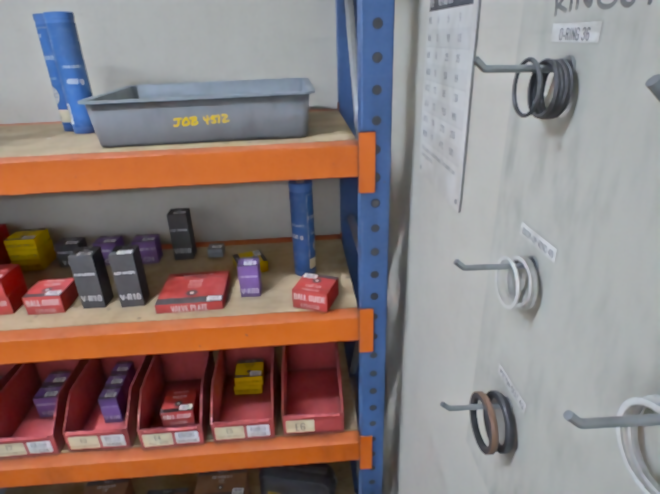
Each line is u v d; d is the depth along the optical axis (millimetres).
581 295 338
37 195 1275
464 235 607
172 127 832
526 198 412
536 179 393
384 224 870
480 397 478
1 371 1273
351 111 1173
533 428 425
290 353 1322
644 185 270
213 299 997
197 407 1216
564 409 371
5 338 932
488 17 493
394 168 1030
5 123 1190
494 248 488
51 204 1288
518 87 415
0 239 1217
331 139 844
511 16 442
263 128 847
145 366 1235
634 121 275
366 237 879
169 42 1135
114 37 1123
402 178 955
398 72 934
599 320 319
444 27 624
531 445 431
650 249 268
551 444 394
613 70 290
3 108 1175
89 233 1332
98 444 1107
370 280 920
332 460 1128
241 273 1017
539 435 414
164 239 1354
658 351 267
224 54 1155
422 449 921
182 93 1079
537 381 412
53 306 1002
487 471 547
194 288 1045
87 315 998
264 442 1119
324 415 1107
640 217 275
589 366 334
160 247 1247
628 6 273
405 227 954
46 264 1223
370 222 867
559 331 371
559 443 381
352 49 1031
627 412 296
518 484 464
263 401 1238
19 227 1310
